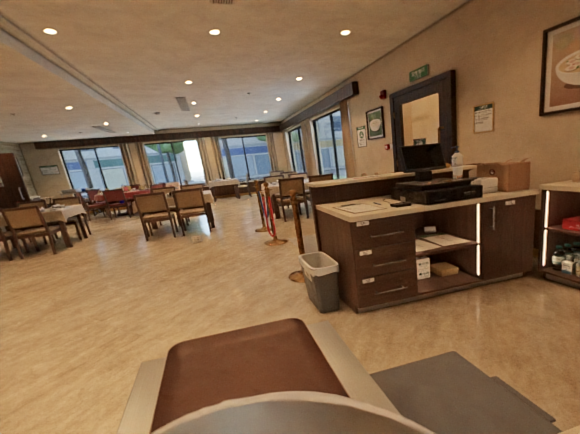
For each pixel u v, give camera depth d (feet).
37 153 29.378
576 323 5.727
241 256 11.892
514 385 4.427
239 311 7.453
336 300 6.956
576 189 6.371
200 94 18.197
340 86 18.875
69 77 12.459
